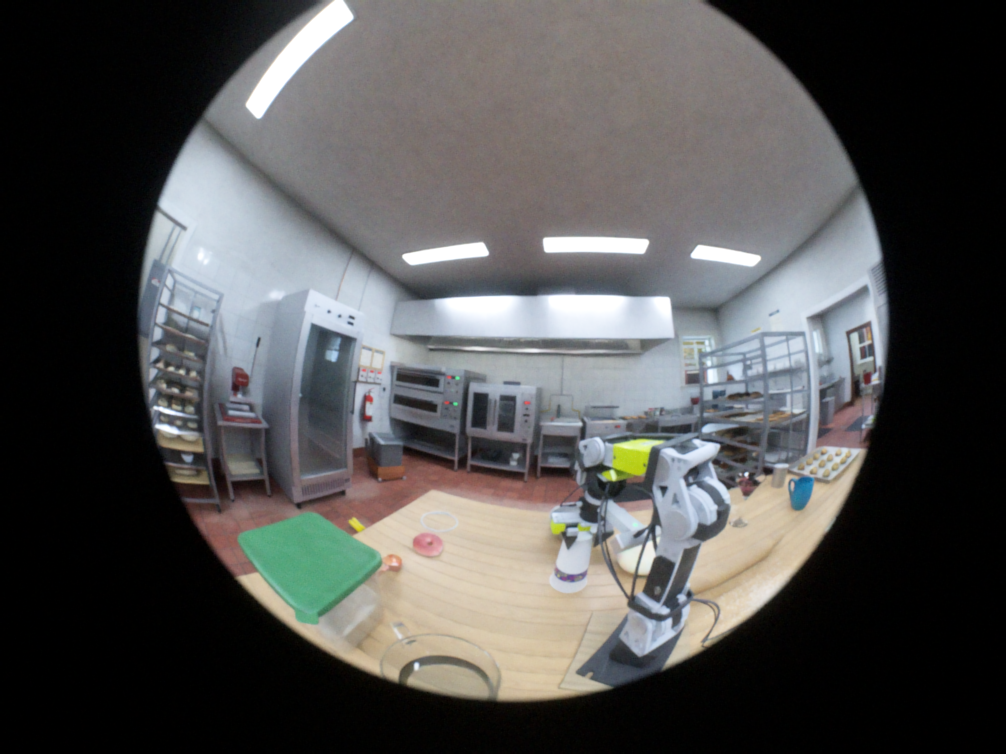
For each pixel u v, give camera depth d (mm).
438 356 4487
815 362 965
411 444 3082
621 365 3690
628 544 176
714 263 2159
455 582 262
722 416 1050
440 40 477
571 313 2835
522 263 2915
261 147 656
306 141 868
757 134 505
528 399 2923
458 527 503
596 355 3843
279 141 723
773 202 920
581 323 2770
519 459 3136
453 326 3138
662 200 1516
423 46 494
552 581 275
